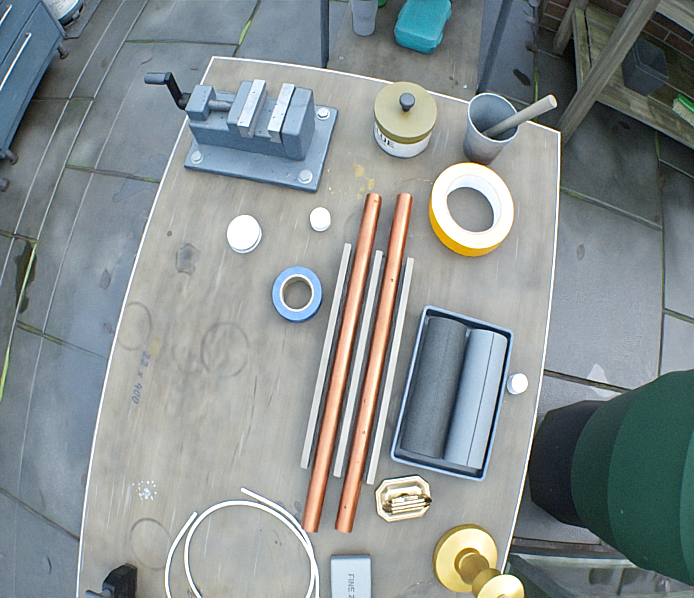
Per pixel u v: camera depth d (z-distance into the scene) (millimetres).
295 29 1650
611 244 1477
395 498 533
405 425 546
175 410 575
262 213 630
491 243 591
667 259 1471
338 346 567
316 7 1677
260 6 1682
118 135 1555
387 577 534
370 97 669
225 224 626
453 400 577
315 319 601
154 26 1675
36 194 1511
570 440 1116
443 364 538
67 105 1597
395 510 496
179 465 560
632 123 1591
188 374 585
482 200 636
